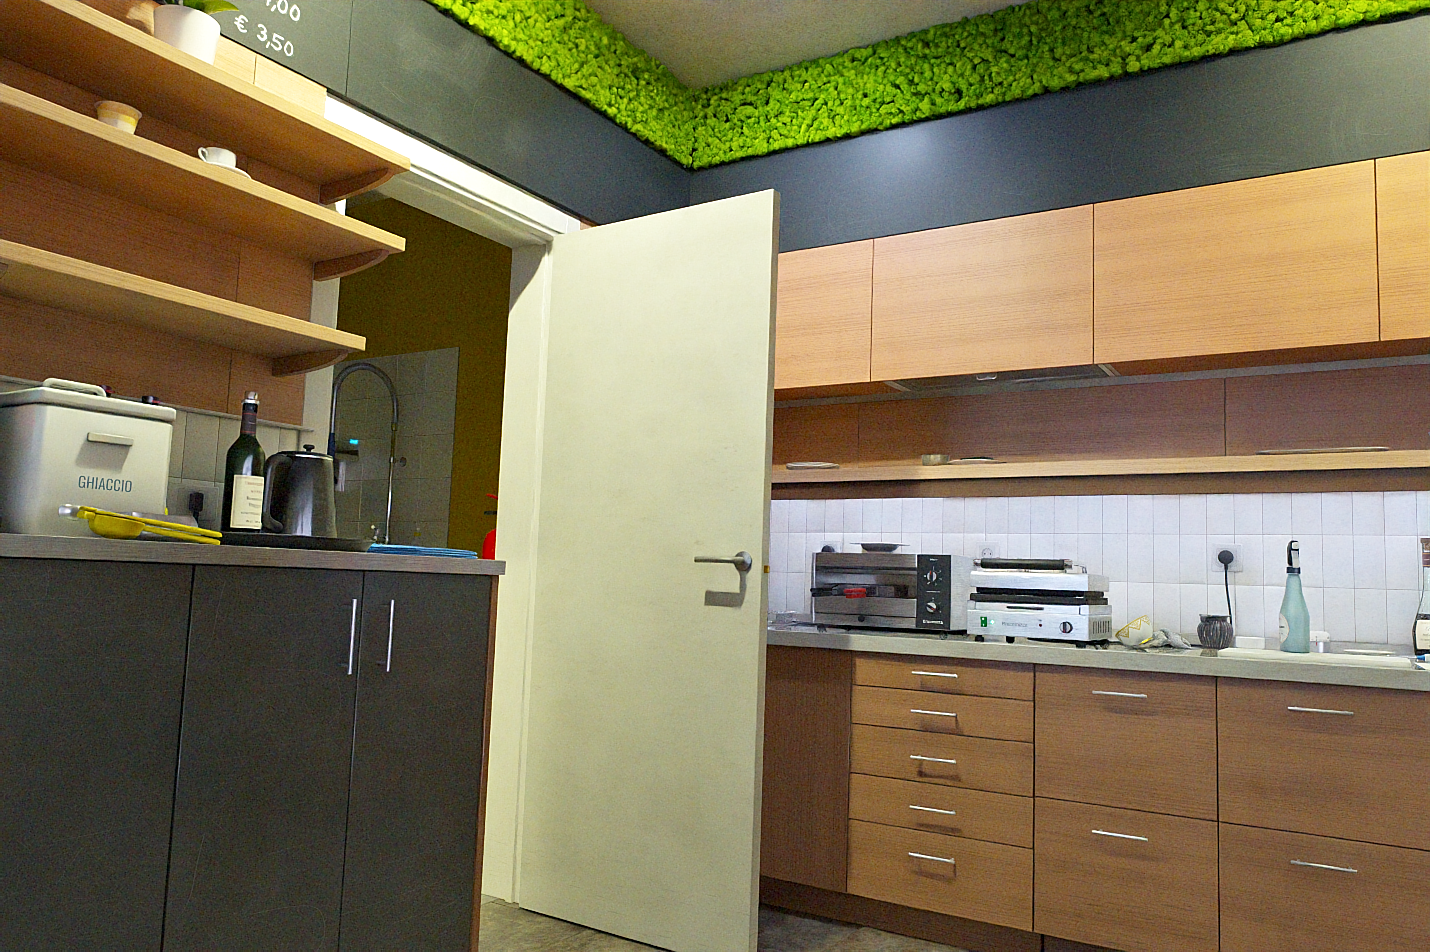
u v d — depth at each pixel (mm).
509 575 3215
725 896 2619
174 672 1547
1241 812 2438
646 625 2846
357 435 5000
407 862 1914
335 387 4485
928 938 2873
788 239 3596
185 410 2172
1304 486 2770
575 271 3133
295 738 1720
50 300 1906
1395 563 2842
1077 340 3029
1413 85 2646
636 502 2910
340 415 5084
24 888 1368
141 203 2094
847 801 2968
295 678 1722
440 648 1994
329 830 1772
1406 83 2655
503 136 3005
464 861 2035
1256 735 2438
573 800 2929
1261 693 2441
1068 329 3046
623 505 2935
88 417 1613
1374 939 2277
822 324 3486
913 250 3336
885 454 3680
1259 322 2777
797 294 3550
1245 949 2406
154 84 1982
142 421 1684
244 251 2301
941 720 2845
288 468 2206
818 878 2991
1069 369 3223
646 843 2773
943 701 2848
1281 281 2758
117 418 1650
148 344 2113
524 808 3031
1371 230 2659
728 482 2741
